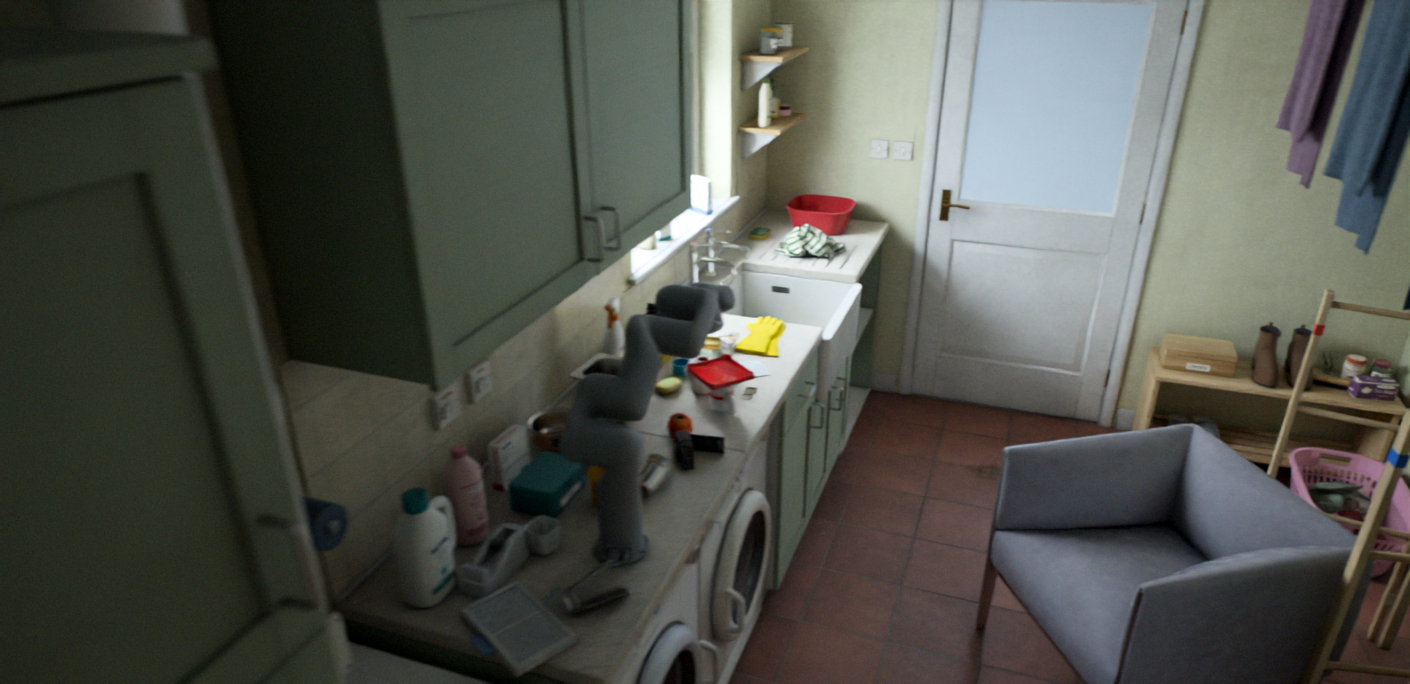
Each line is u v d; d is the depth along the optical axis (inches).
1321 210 142.93
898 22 152.43
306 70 53.32
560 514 83.64
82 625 26.64
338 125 54.20
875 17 153.33
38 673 25.58
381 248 57.04
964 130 156.24
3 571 24.23
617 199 83.23
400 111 52.94
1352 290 146.17
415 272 57.02
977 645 117.49
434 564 70.86
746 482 104.23
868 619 121.84
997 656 115.73
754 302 148.79
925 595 126.26
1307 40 70.18
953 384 176.64
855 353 179.23
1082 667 95.98
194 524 29.90
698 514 83.71
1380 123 53.83
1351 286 145.98
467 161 60.43
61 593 25.87
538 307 71.76
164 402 28.13
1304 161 72.20
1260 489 100.96
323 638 36.31
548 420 96.63
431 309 58.60
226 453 30.33
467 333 63.45
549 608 72.11
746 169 158.47
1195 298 154.80
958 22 149.38
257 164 57.60
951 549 135.62
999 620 121.75
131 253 26.35
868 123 161.11
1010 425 169.50
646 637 79.26
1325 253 145.26
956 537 138.30
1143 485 108.20
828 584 128.30
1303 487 133.55
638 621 70.82
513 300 68.61
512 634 68.48
